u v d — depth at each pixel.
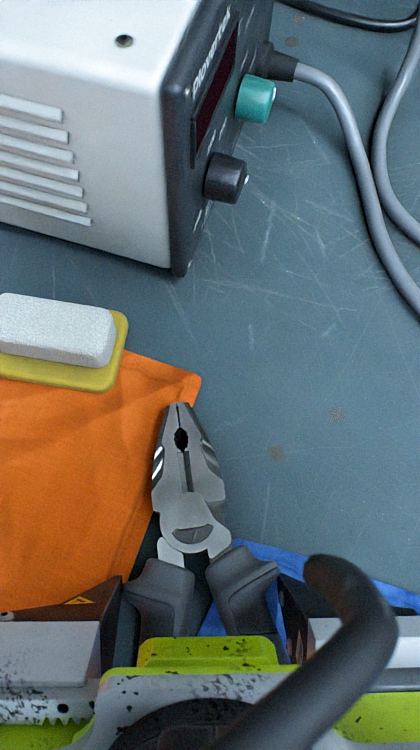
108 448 0.265
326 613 0.187
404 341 0.288
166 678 0.138
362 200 0.314
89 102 0.196
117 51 0.185
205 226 0.310
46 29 0.188
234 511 0.257
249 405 0.275
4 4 0.192
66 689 0.150
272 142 0.331
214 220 0.311
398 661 0.171
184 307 0.292
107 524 0.253
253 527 0.255
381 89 0.348
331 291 0.297
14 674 0.153
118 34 0.188
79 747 0.138
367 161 0.318
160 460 0.253
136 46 0.186
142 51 0.186
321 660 0.052
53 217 0.269
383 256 0.299
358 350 0.286
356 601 0.058
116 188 0.237
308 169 0.325
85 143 0.217
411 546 0.253
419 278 0.301
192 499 0.243
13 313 0.254
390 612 0.057
